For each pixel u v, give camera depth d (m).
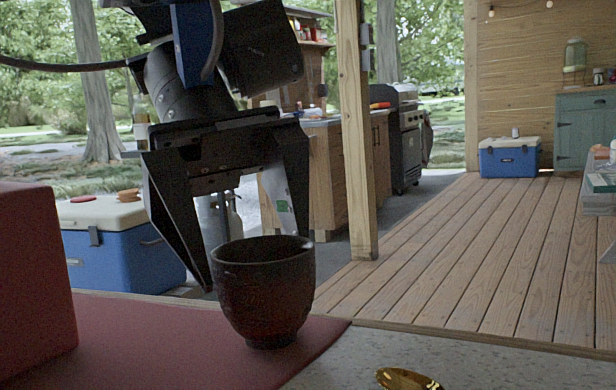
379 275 3.279
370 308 2.797
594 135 5.680
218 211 3.142
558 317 2.549
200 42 0.419
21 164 12.029
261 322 0.373
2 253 0.380
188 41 0.414
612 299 2.713
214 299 3.115
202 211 3.148
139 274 2.322
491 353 0.365
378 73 11.269
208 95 0.437
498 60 6.348
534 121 6.320
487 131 6.556
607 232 3.806
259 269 0.361
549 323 2.494
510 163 6.056
